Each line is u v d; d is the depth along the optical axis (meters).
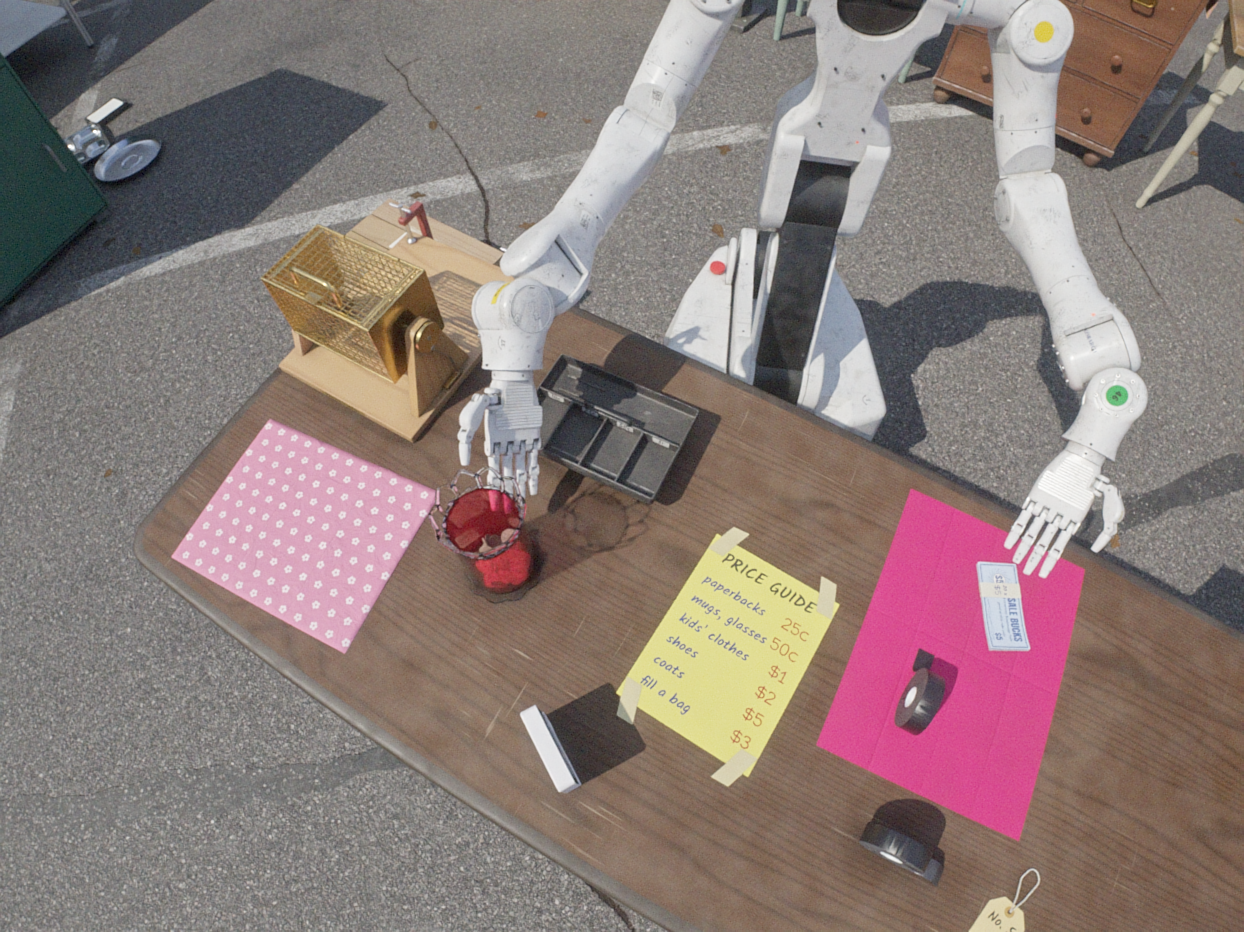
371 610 0.912
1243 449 1.882
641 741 0.837
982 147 2.512
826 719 0.846
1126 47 2.026
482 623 0.905
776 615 0.909
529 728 0.741
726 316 1.603
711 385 1.077
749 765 0.822
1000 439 1.890
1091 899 0.735
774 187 1.157
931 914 0.738
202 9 3.138
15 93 1.816
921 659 0.878
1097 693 0.853
